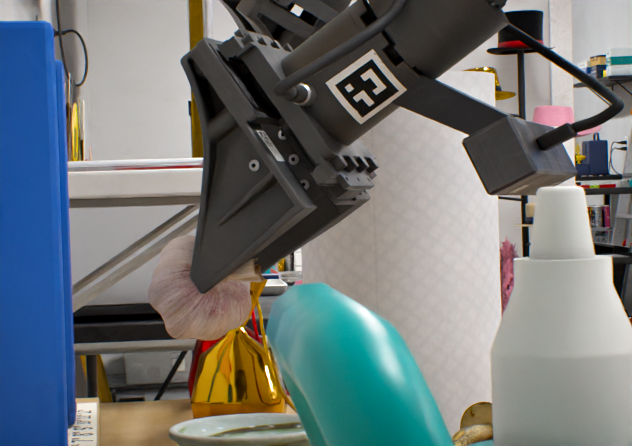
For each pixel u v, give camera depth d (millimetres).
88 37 6706
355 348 164
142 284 2014
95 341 1981
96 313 2010
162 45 6733
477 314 988
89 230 2007
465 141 767
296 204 804
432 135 971
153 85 6734
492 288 1002
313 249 1002
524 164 759
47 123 804
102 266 1827
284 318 192
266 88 823
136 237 2012
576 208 248
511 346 246
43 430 807
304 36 1099
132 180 1305
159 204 1355
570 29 6867
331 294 191
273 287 2376
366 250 975
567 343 241
